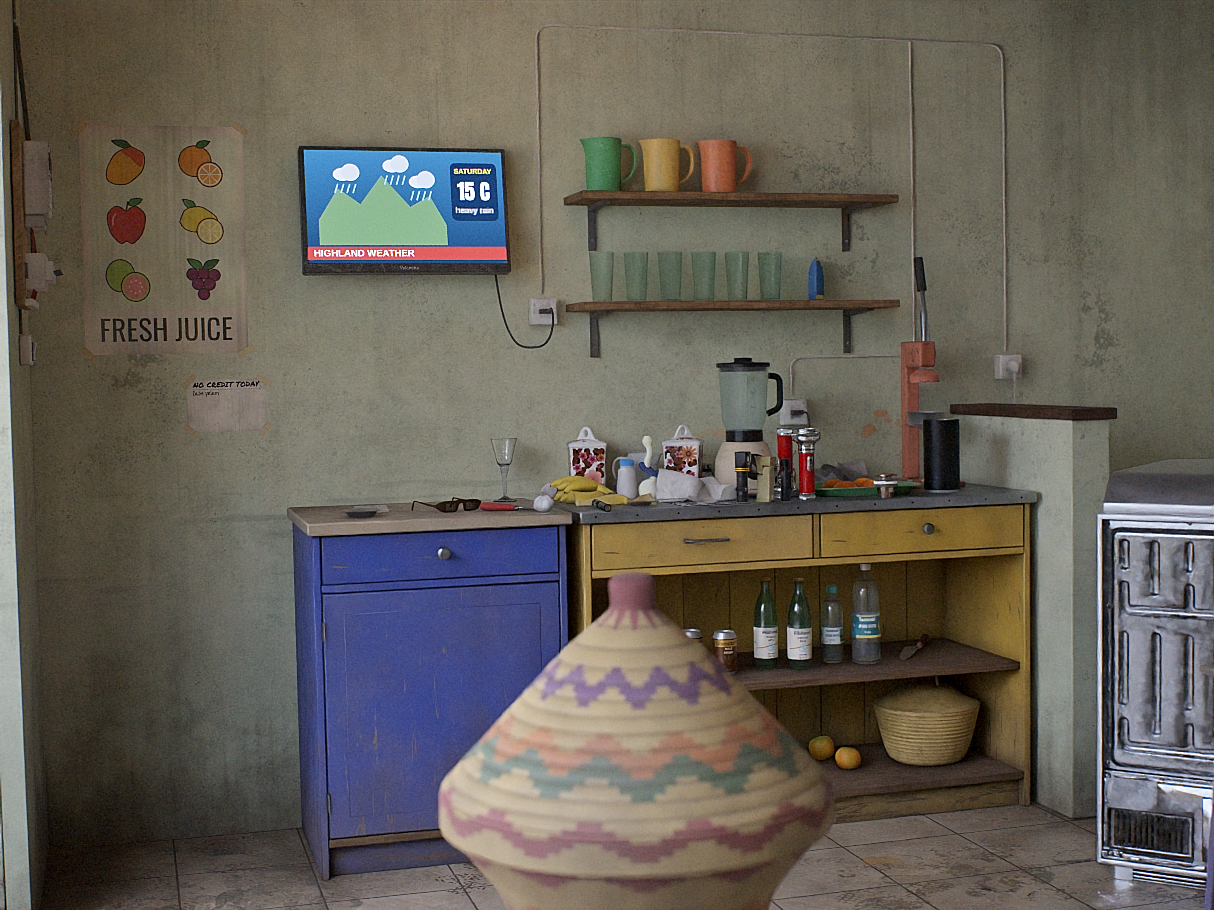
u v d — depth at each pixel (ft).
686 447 14.978
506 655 13.533
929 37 16.188
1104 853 12.818
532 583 13.584
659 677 7.270
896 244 16.178
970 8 16.302
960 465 16.301
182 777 14.456
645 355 15.498
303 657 14.020
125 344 14.164
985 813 14.788
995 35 16.391
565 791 6.953
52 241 13.967
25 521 12.699
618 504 14.219
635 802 6.863
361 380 14.758
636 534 13.802
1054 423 14.613
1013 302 16.568
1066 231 16.706
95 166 14.033
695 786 6.940
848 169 16.002
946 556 14.639
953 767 15.168
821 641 15.133
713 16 15.549
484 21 14.936
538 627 13.599
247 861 13.752
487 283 15.045
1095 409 14.340
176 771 14.440
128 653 14.284
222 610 14.496
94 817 14.258
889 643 16.101
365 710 13.223
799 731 16.000
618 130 15.334
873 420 16.185
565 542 13.645
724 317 15.704
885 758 15.572
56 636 14.109
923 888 12.721
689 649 7.472
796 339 15.921
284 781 14.710
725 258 15.682
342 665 13.163
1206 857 12.362
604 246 15.342
